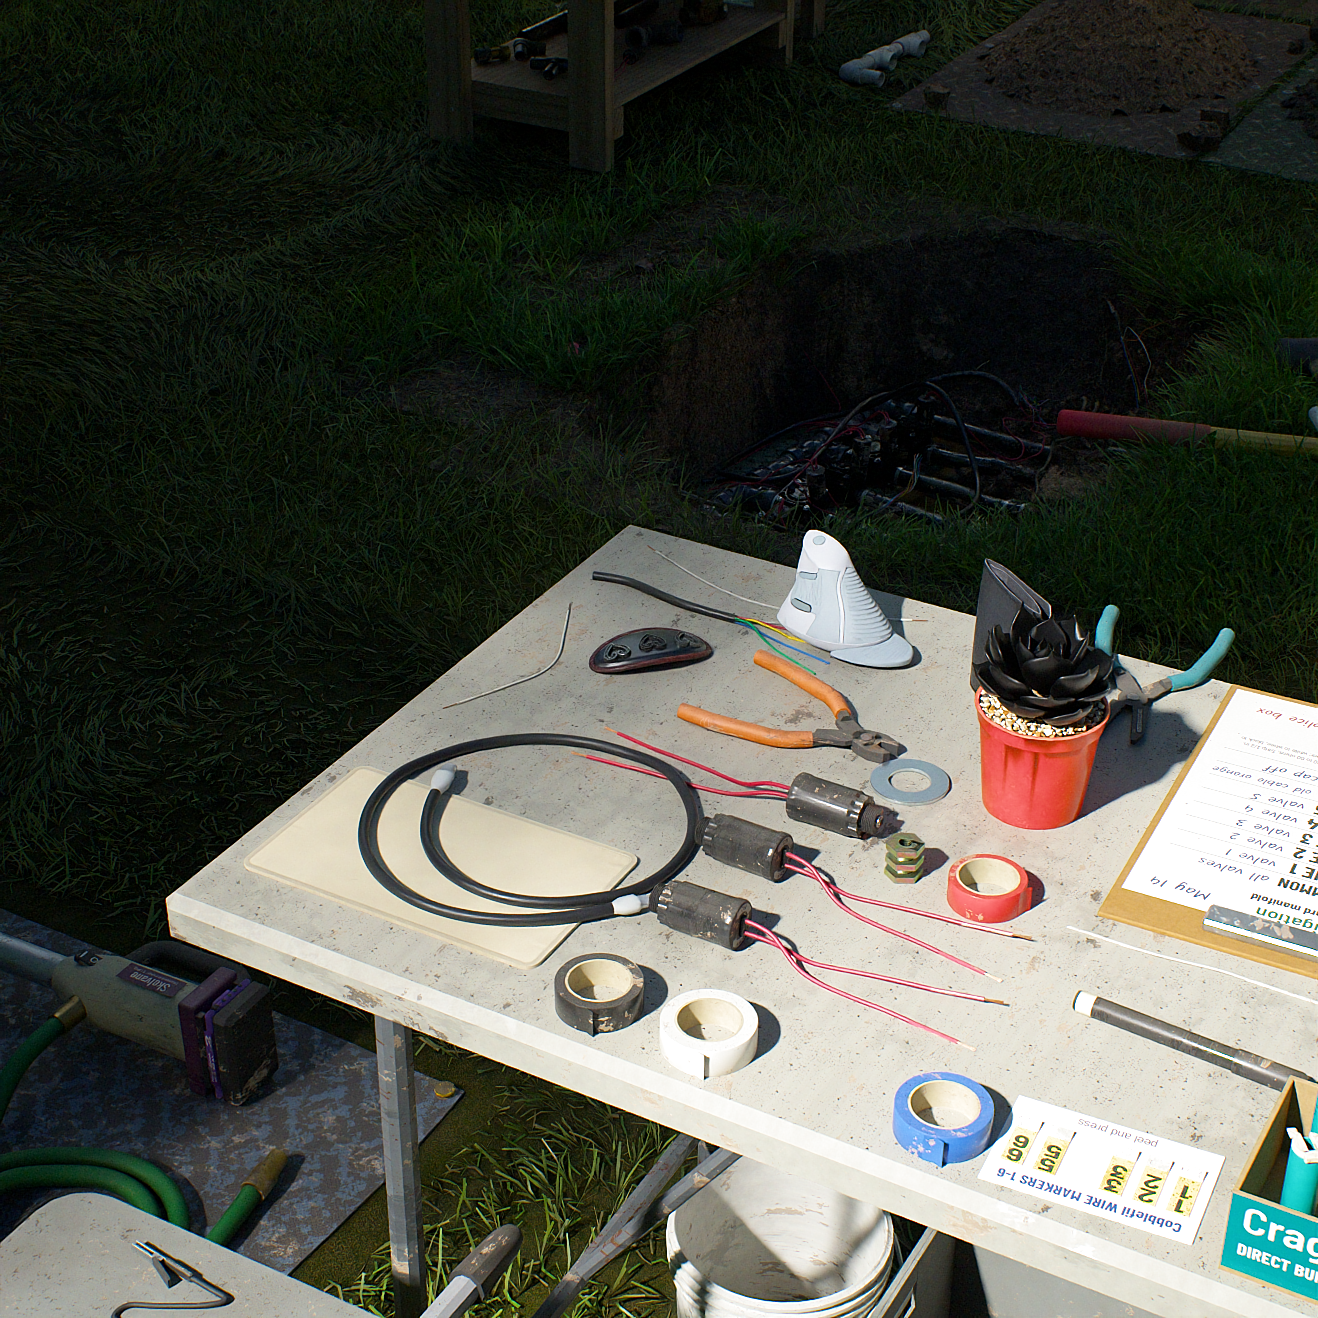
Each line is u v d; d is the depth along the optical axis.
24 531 3.544
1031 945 1.491
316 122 5.227
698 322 4.243
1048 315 4.617
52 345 4.158
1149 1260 1.260
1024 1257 1.295
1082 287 4.598
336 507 3.602
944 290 4.642
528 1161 2.353
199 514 3.607
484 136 5.151
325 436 3.847
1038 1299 2.077
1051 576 3.441
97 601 3.372
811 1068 1.389
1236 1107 1.362
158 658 3.237
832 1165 1.336
